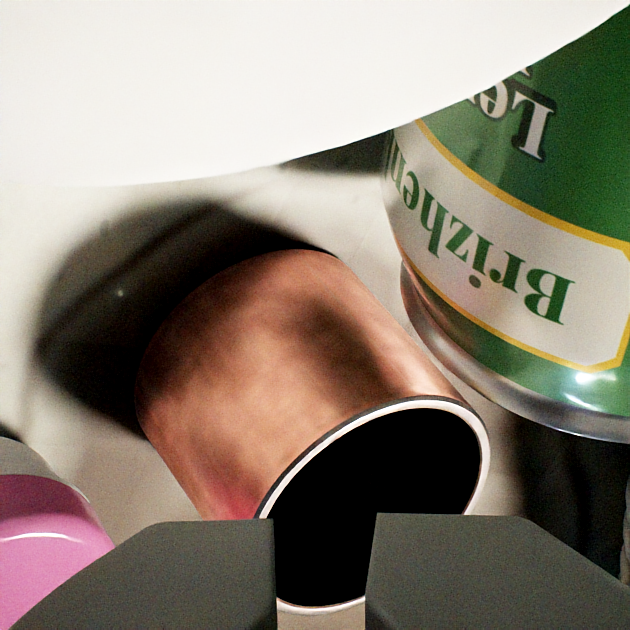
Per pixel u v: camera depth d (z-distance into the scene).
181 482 0.255
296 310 0.249
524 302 0.214
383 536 0.171
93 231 0.241
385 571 0.162
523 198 0.207
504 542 0.169
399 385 0.239
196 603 0.156
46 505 0.237
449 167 0.214
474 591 0.157
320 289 0.253
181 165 0.109
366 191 0.263
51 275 0.242
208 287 0.254
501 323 0.218
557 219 0.206
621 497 0.348
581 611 0.152
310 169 0.254
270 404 0.239
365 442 0.275
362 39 0.111
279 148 0.113
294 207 0.257
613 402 0.223
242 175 0.249
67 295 0.246
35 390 0.253
